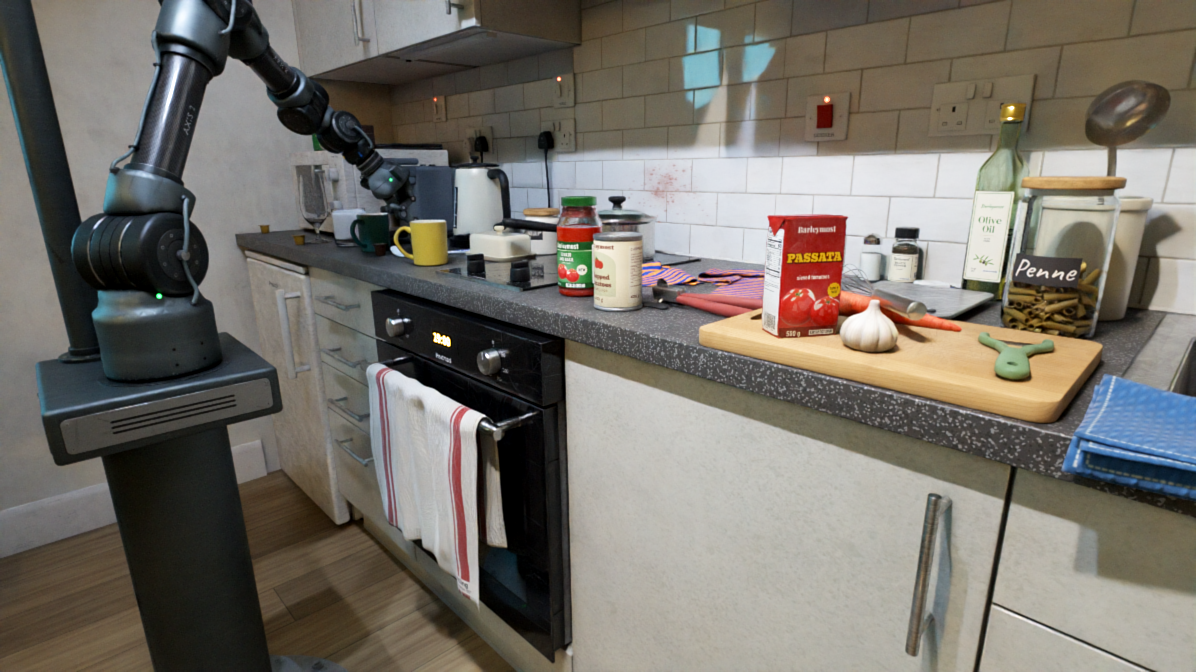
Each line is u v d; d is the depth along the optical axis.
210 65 1.000
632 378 0.858
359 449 1.700
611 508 0.946
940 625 0.607
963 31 0.999
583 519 1.005
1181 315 0.844
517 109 1.855
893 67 1.085
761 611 0.769
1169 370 0.626
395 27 1.652
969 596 0.582
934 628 0.612
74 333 1.018
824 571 0.692
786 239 0.661
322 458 1.906
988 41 0.978
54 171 0.960
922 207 1.094
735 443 0.748
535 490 1.015
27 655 1.472
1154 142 0.862
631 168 1.571
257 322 2.149
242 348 1.090
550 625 1.062
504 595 1.162
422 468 1.177
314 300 1.733
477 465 1.085
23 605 1.643
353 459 1.751
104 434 0.851
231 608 1.045
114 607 1.632
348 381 1.661
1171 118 0.845
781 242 0.667
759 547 0.752
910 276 1.070
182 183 0.958
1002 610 0.563
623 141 1.574
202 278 0.970
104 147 1.849
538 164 1.834
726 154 1.362
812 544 0.696
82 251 0.880
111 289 0.903
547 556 1.027
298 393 1.959
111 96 1.839
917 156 1.084
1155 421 0.484
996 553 0.563
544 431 0.965
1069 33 0.905
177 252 0.918
